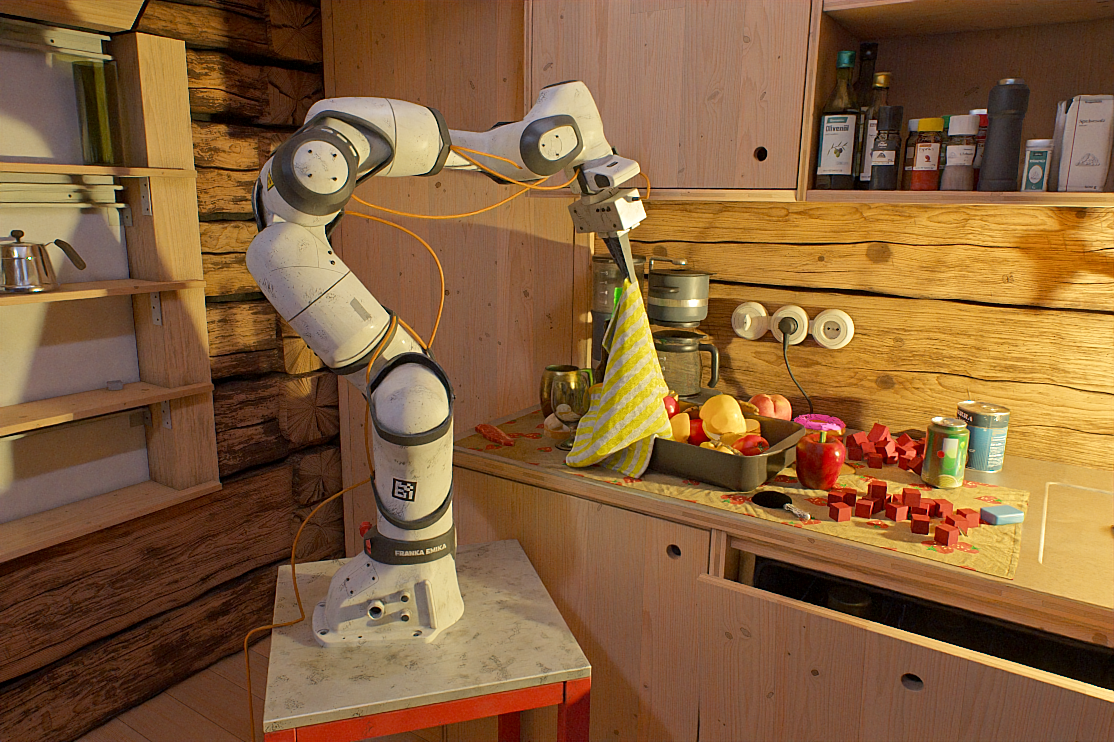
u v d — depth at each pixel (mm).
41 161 1889
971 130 1233
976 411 1414
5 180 1831
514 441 1528
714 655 1160
